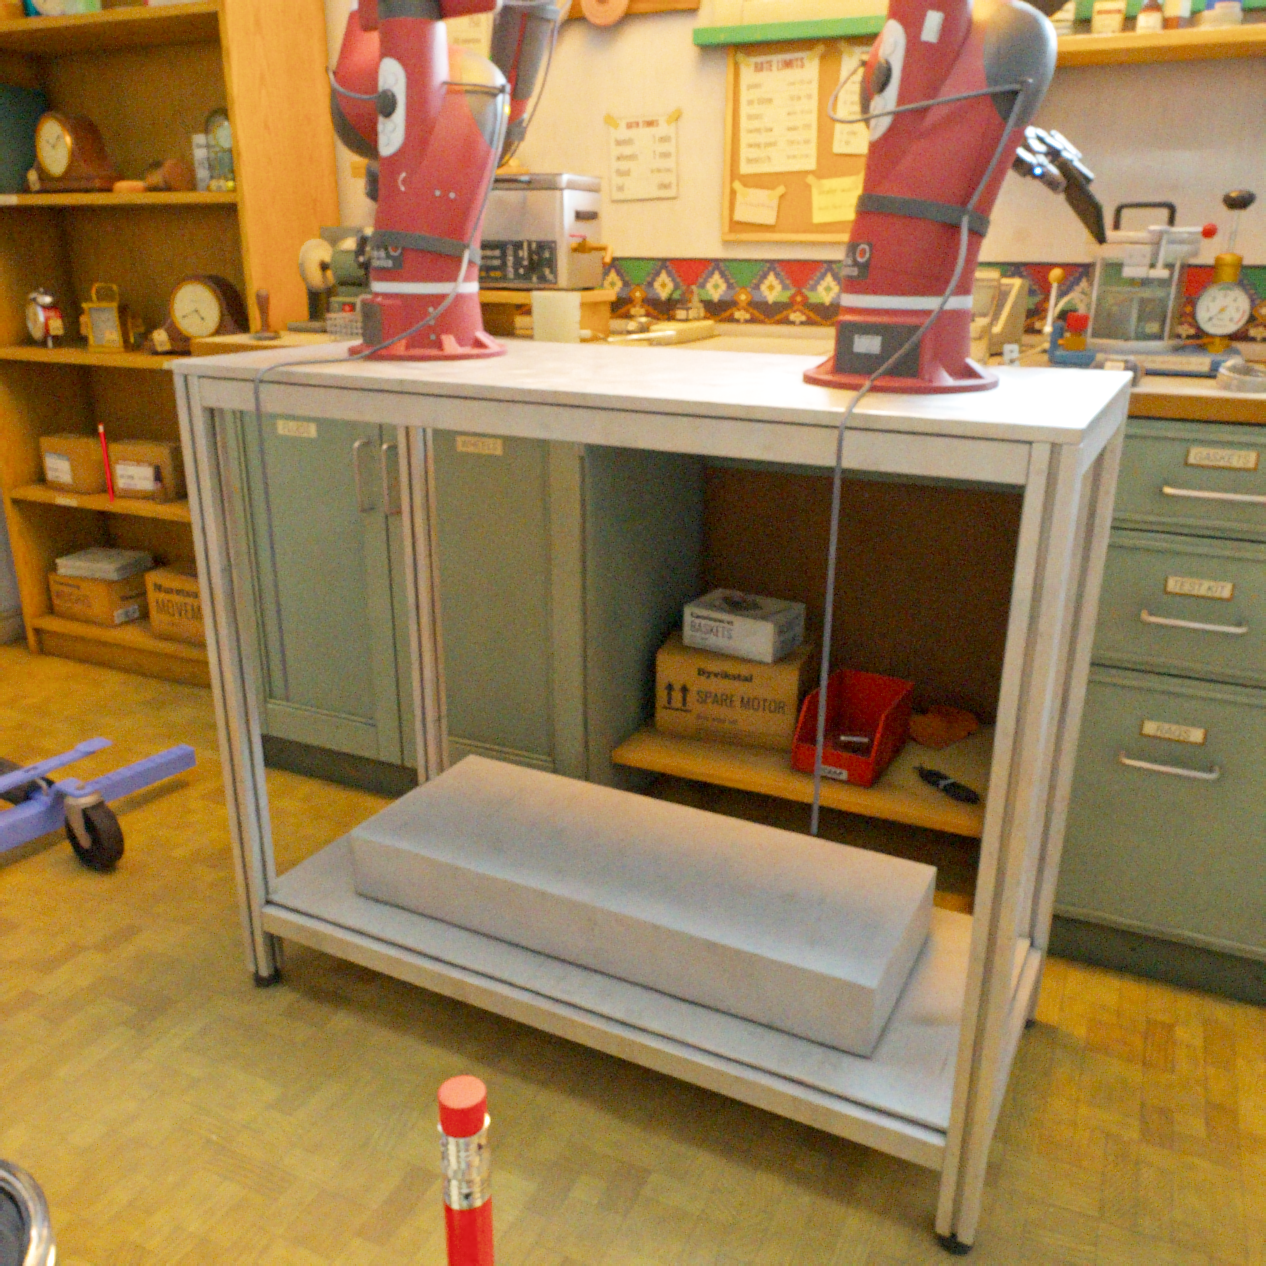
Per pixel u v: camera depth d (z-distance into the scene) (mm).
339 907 1636
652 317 2353
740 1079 1329
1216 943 1646
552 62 2282
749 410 1082
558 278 2030
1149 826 1640
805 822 2196
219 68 2596
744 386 1197
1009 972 1133
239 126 2281
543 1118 1452
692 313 2192
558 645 1979
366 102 1489
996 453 991
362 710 2233
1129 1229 1294
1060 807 1498
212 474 1447
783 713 2122
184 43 2600
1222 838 1602
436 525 1888
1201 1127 1444
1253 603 1496
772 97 2114
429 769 2005
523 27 1705
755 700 2132
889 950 1374
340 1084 1508
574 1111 1464
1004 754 1065
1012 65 1088
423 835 1632
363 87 1489
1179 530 1507
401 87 1368
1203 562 1506
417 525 1858
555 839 1623
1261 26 1641
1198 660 1545
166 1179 1354
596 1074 1529
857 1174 1368
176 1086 1502
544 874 1534
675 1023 1399
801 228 2164
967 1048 1175
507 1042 1589
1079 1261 1253
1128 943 1733
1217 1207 1324
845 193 2110
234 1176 1359
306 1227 1289
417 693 1966
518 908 1528
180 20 2325
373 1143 1410
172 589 2806
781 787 2007
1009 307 1899
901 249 1136
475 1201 172
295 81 2403
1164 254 1620
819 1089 1307
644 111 2233
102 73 2739
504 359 1451
